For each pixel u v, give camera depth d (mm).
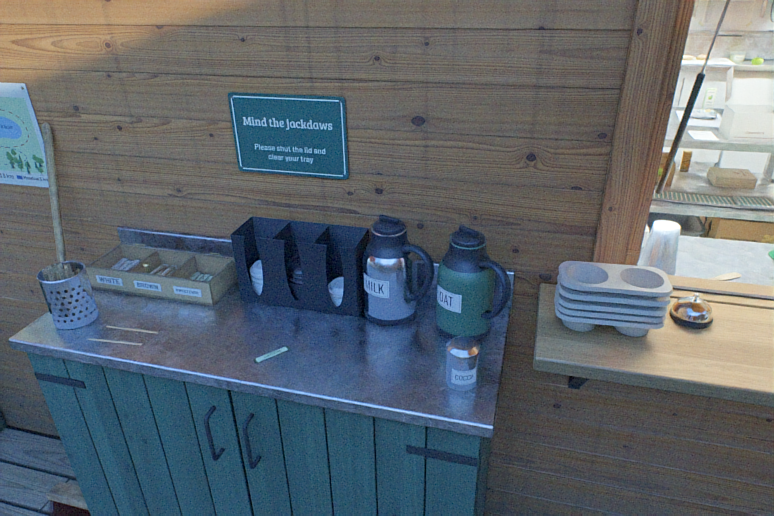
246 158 1436
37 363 1368
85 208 1671
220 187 1507
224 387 1202
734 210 2774
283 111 1349
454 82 1218
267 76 1327
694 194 2947
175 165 1513
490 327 1314
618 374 1084
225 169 1477
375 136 1323
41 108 1546
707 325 1186
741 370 1071
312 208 1460
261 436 1268
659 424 1478
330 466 1252
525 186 1283
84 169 1604
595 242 1281
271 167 1429
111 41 1395
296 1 1229
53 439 2261
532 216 1310
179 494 1463
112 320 1393
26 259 1842
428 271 1262
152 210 1606
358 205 1420
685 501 1572
